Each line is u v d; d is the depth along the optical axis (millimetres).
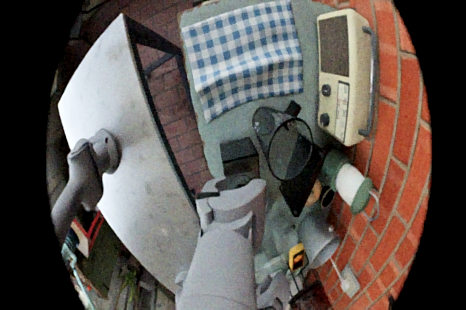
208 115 320
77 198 137
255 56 291
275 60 288
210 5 238
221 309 66
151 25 809
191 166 1290
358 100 230
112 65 219
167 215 385
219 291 77
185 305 68
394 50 144
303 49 305
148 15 769
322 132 401
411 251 121
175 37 899
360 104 234
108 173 287
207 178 1364
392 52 152
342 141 278
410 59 104
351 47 195
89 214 1084
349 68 216
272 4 255
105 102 241
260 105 337
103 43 190
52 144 548
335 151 378
